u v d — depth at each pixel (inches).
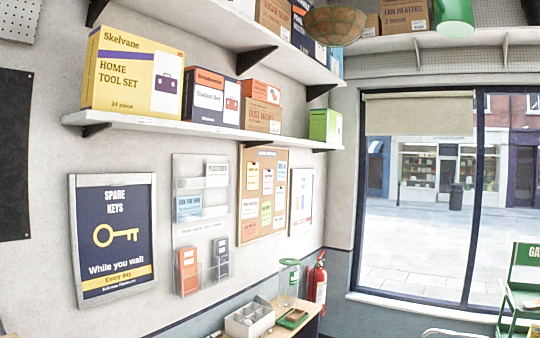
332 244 99.15
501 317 66.27
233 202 60.61
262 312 62.79
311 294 87.17
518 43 64.55
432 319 79.74
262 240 69.88
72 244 32.62
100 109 29.25
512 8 65.48
